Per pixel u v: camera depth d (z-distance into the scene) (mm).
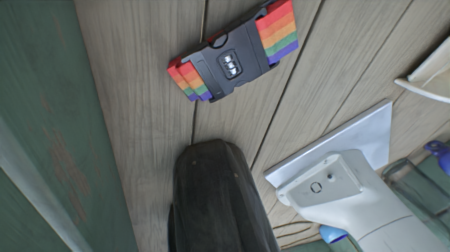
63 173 132
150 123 249
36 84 105
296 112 307
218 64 187
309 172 406
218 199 215
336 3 209
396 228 304
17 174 101
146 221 410
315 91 287
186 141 286
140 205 365
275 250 192
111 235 245
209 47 175
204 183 232
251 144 332
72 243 160
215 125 281
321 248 934
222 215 202
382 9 228
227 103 260
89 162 177
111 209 247
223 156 261
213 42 177
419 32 265
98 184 200
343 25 228
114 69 195
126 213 340
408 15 243
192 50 181
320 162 391
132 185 321
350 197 351
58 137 126
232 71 197
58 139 126
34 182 108
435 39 282
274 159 380
